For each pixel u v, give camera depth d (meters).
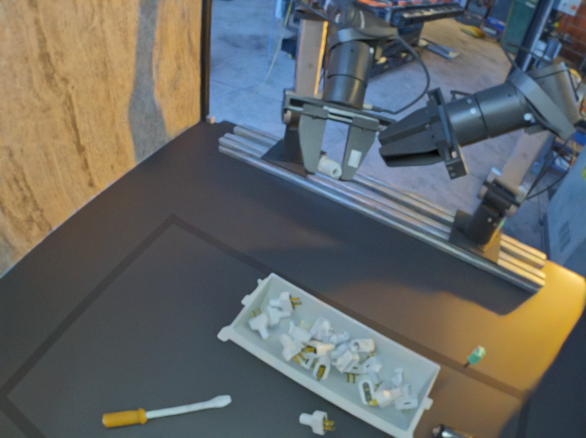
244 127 1.051
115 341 0.606
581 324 0.758
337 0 0.524
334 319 0.647
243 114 2.771
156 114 0.926
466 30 5.892
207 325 0.661
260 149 0.983
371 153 2.629
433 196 2.390
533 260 0.834
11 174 0.590
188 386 0.576
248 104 2.887
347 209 0.926
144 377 0.572
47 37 0.535
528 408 0.603
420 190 2.413
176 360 0.604
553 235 2.084
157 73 0.857
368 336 0.626
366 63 0.481
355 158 0.490
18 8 0.461
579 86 0.509
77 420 0.494
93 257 0.721
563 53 6.645
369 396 0.549
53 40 0.550
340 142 2.671
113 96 0.761
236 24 4.309
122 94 0.784
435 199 2.371
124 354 0.593
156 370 0.585
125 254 0.740
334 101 0.478
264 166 0.976
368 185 0.946
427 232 0.859
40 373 0.531
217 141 1.053
